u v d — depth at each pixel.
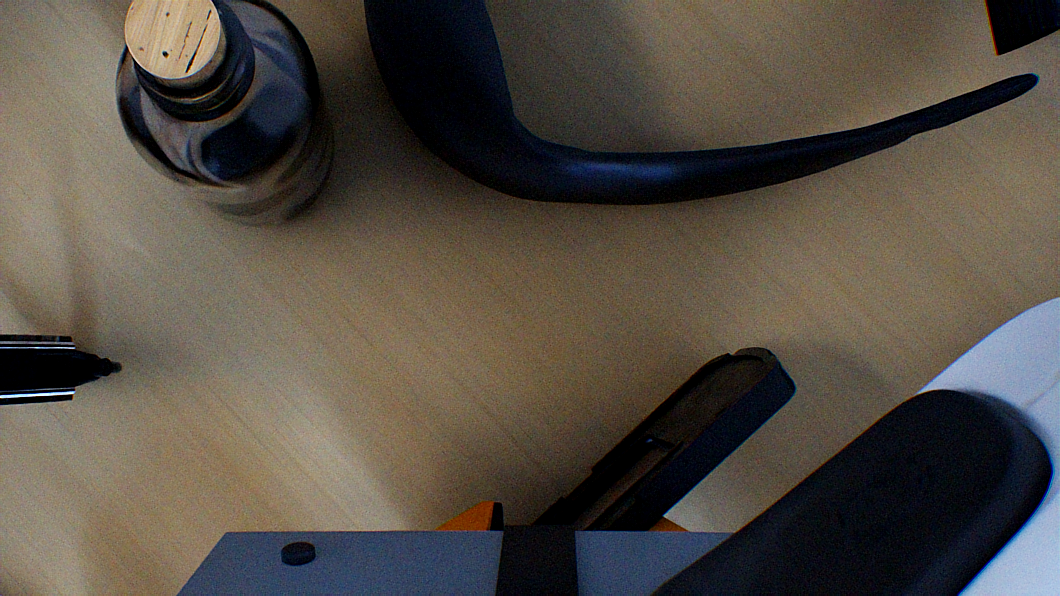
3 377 0.209
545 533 0.170
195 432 0.254
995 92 0.216
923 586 0.055
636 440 0.240
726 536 0.165
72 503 0.255
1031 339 0.066
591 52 0.252
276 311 0.254
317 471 0.252
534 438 0.250
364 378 0.253
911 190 0.247
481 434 0.251
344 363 0.253
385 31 0.224
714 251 0.249
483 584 0.155
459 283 0.252
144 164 0.257
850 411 0.247
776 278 0.248
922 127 0.219
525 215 0.252
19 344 0.213
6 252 0.258
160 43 0.155
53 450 0.256
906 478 0.064
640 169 0.211
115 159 0.257
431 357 0.252
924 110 0.218
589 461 0.249
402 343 0.252
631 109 0.251
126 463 0.255
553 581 0.150
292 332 0.254
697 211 0.250
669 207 0.250
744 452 0.248
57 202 0.258
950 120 0.221
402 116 0.242
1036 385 0.062
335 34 0.255
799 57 0.250
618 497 0.214
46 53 0.259
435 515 0.251
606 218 0.251
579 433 0.250
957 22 0.248
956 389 0.069
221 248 0.255
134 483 0.255
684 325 0.249
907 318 0.247
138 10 0.155
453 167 0.239
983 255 0.246
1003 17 0.229
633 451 0.240
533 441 0.250
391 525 0.251
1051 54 0.247
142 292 0.256
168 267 0.256
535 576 0.153
